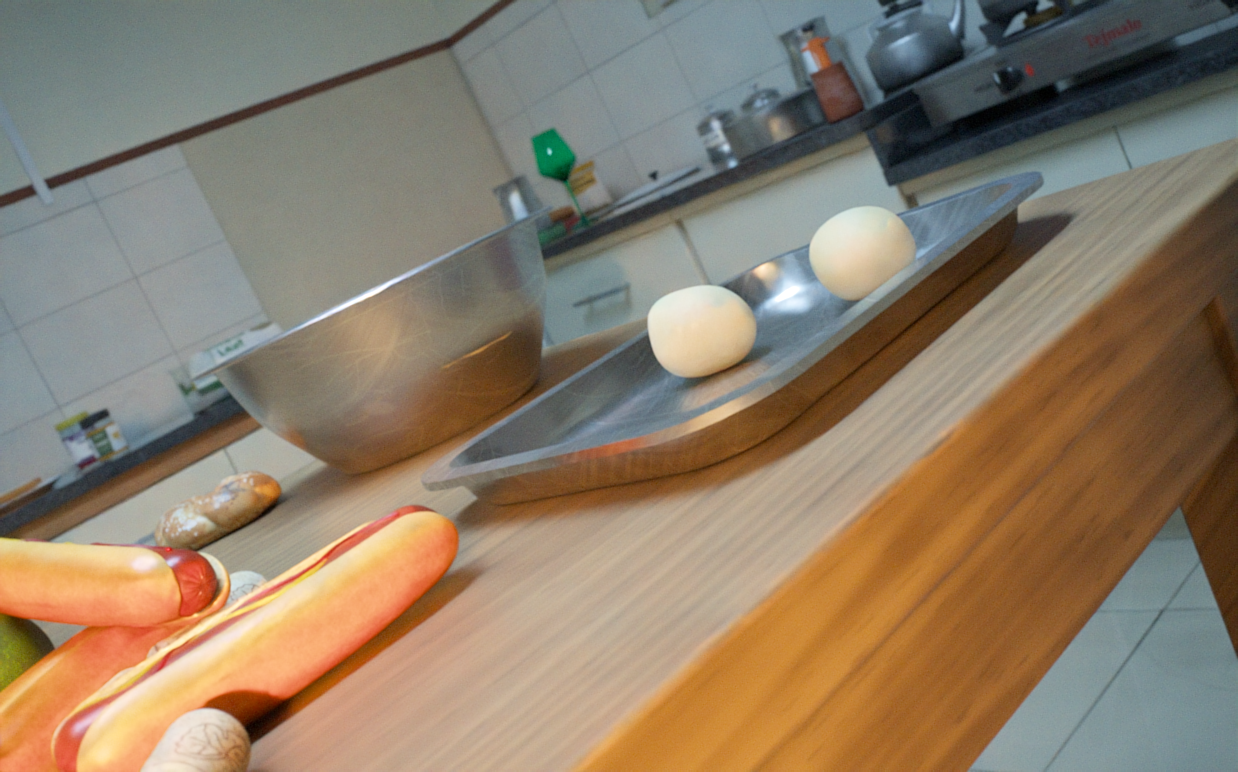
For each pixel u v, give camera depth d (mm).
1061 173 1802
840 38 2607
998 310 449
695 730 273
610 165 3271
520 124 3447
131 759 341
